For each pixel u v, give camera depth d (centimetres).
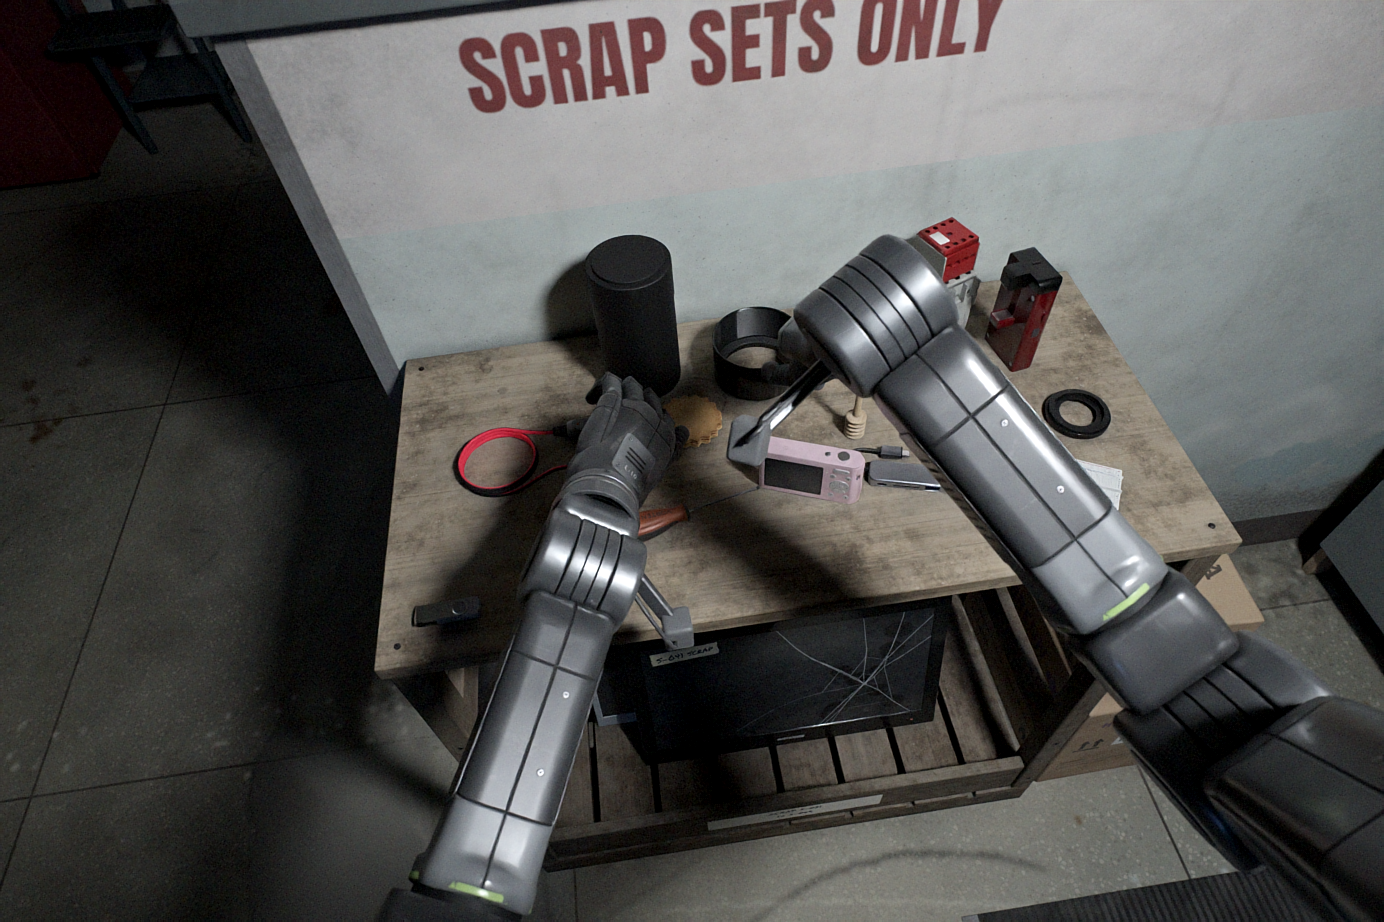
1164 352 111.9
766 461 77.0
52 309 223.4
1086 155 86.0
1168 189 90.8
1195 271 101.0
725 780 132.1
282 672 154.4
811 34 72.4
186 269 230.9
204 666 156.1
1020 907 124.1
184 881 133.1
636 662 118.0
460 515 80.6
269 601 164.0
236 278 227.2
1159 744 42.8
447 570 76.8
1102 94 80.8
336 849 134.7
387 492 179.0
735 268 91.2
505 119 74.8
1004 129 82.3
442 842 44.3
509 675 49.2
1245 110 84.4
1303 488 145.2
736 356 91.7
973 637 151.0
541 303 91.4
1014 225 91.8
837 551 75.7
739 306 95.6
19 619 164.6
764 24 71.3
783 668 123.0
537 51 70.5
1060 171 87.1
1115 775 135.0
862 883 127.4
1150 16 75.4
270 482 182.5
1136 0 74.1
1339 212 96.7
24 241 243.4
